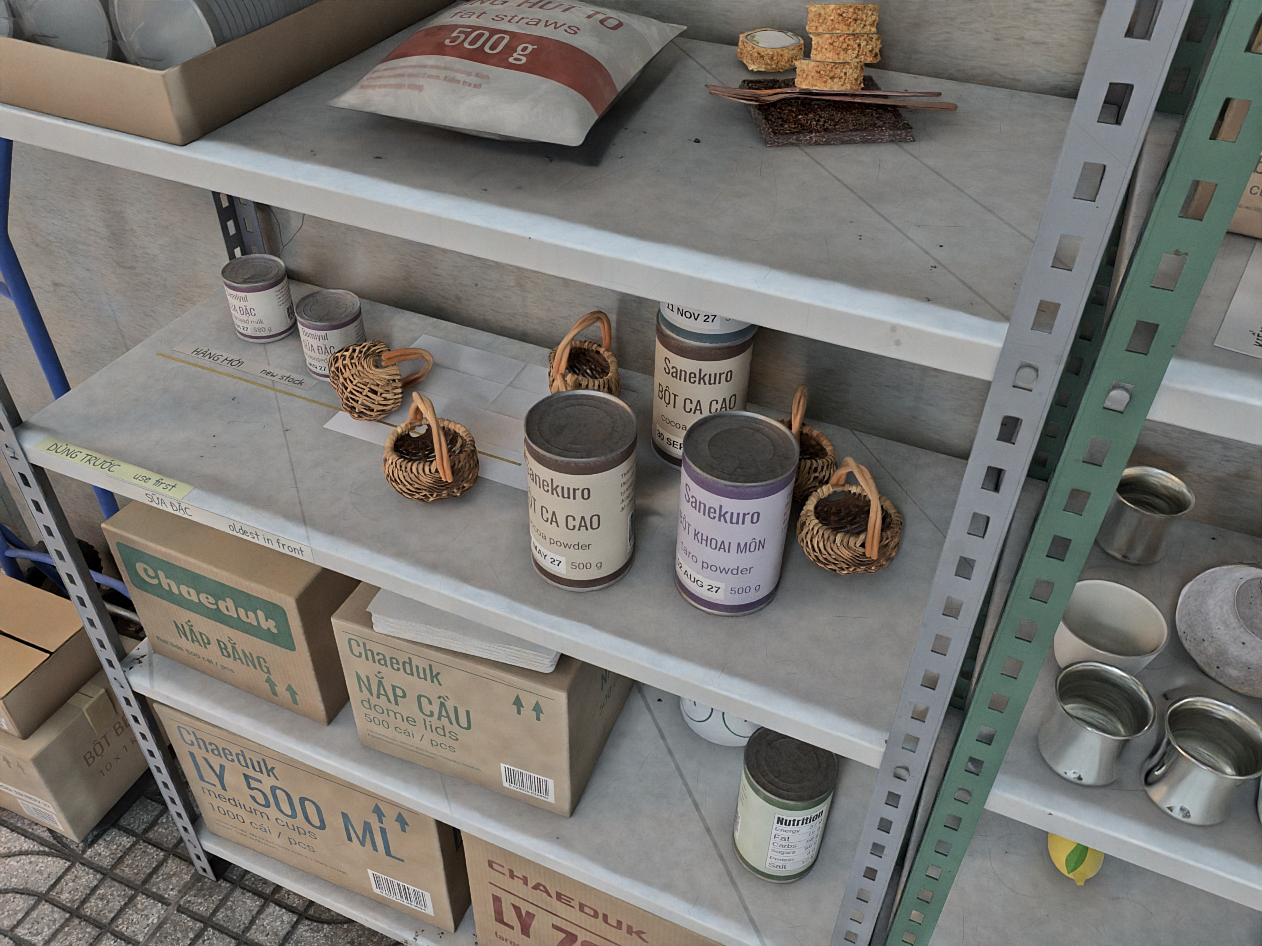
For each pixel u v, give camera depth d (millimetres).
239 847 1667
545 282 1300
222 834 1669
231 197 1393
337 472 1133
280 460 1146
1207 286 671
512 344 1326
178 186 1465
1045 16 909
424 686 1199
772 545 942
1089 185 780
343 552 1041
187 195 1468
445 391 1247
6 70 833
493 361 1296
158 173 823
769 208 746
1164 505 1052
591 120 761
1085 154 536
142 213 1528
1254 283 672
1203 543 1072
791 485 915
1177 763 813
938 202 757
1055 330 596
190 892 1737
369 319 1364
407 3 1010
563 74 772
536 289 1312
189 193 1464
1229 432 595
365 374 1150
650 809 1279
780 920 1177
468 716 1203
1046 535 680
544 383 1263
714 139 835
